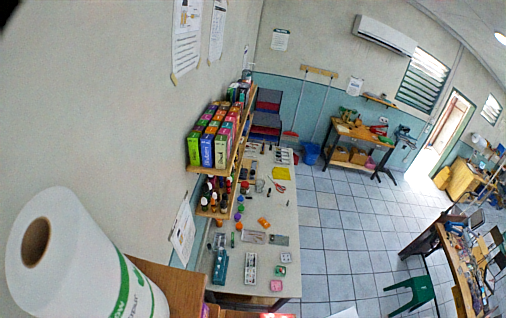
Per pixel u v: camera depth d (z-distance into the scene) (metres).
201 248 1.021
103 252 0.107
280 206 1.415
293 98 2.686
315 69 2.340
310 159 3.009
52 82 0.095
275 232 1.256
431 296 1.319
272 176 1.621
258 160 1.717
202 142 0.622
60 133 0.136
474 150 2.711
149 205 0.433
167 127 0.473
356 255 2.093
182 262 0.725
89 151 0.203
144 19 0.219
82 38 0.111
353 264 2.005
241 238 1.175
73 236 0.076
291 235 1.259
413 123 2.799
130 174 0.334
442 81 2.179
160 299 0.209
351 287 1.804
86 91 0.164
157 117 0.406
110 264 0.112
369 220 2.509
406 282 1.528
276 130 2.579
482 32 0.799
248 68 1.311
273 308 1.375
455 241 1.476
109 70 0.196
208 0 0.437
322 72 2.364
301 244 2.100
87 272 0.079
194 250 0.917
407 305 1.398
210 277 0.971
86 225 0.092
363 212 2.596
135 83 0.280
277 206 1.410
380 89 2.464
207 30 0.540
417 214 2.774
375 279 1.893
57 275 0.056
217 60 0.778
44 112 0.098
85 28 0.106
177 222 0.650
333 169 3.160
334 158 2.987
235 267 1.043
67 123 0.145
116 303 0.107
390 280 1.894
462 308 0.983
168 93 0.429
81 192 0.194
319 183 2.854
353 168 3.298
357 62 2.219
